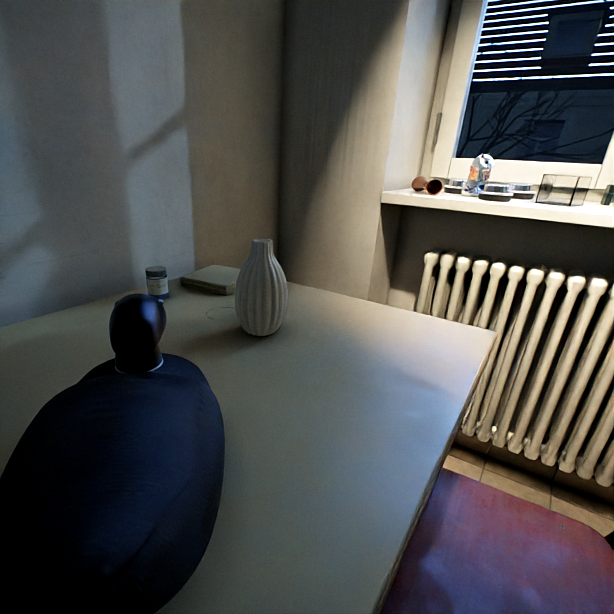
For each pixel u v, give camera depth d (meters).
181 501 0.241
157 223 0.913
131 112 0.788
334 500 0.361
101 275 0.831
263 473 0.387
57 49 0.652
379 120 1.038
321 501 0.359
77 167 0.730
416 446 0.434
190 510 0.243
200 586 0.284
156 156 0.863
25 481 0.232
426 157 1.304
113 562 0.191
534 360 1.220
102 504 0.214
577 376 1.080
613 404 1.021
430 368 0.598
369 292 1.230
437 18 1.084
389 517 0.347
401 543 0.325
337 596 0.283
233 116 1.020
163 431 0.276
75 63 0.680
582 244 1.058
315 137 1.148
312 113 1.129
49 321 0.688
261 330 0.658
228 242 1.136
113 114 0.759
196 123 0.928
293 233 1.300
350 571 0.300
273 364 0.586
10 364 0.550
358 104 1.053
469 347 0.672
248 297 0.625
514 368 1.260
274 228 1.307
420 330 0.729
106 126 0.754
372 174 1.095
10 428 0.429
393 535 0.331
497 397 1.173
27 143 0.653
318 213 1.225
